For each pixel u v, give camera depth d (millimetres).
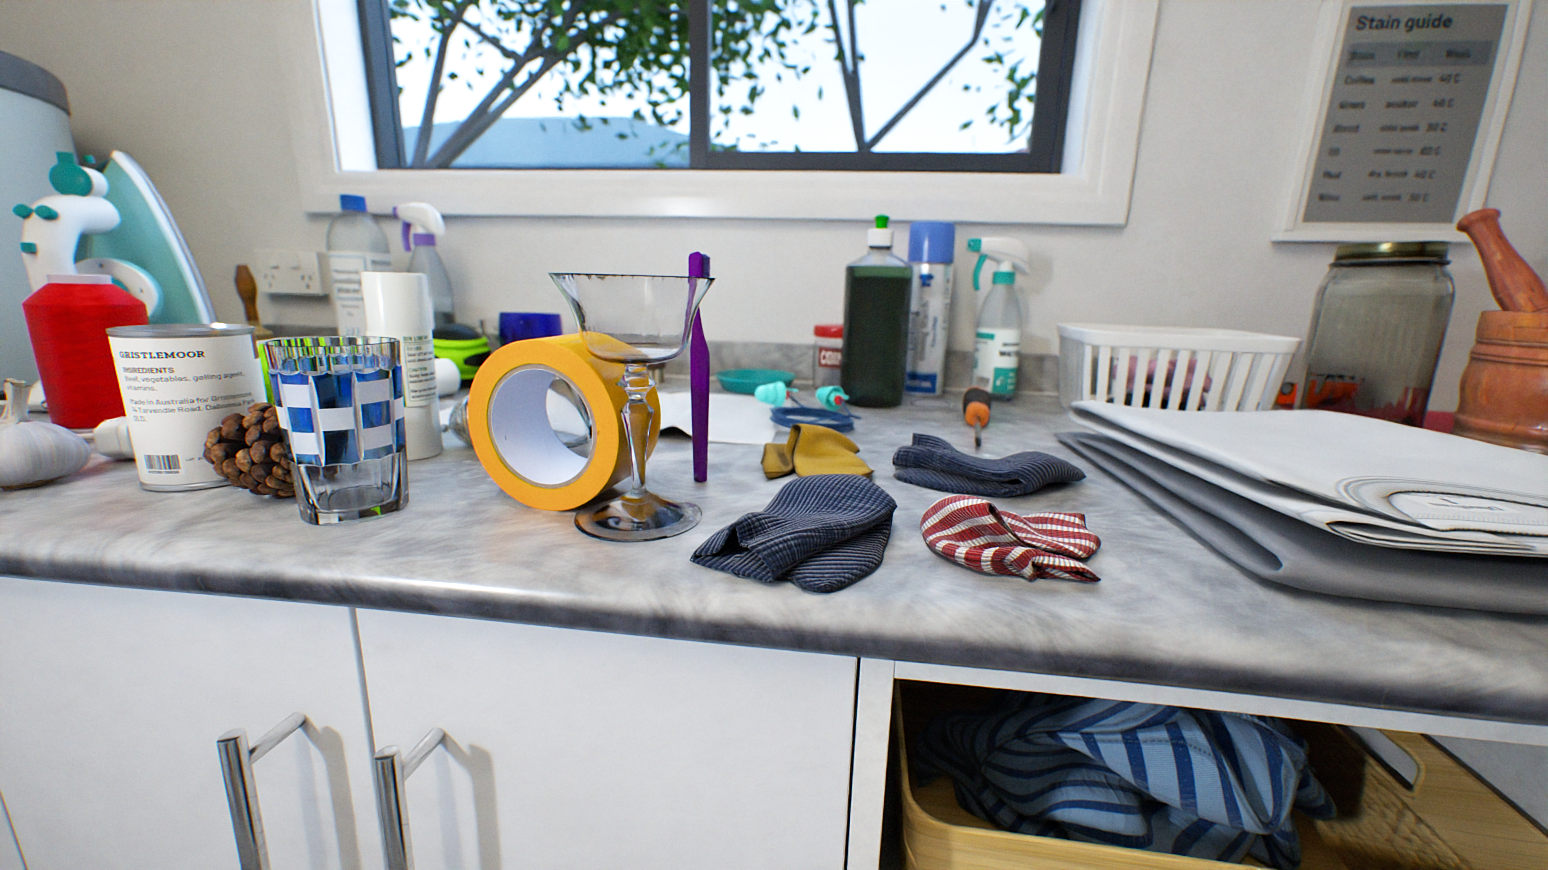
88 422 539
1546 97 780
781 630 297
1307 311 867
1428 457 433
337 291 920
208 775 396
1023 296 909
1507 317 543
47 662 391
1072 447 605
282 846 402
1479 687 263
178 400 407
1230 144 833
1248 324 879
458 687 357
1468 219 597
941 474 482
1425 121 787
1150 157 848
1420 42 770
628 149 9545
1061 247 888
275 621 362
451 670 354
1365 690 268
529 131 11045
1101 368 689
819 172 905
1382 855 508
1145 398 768
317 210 996
